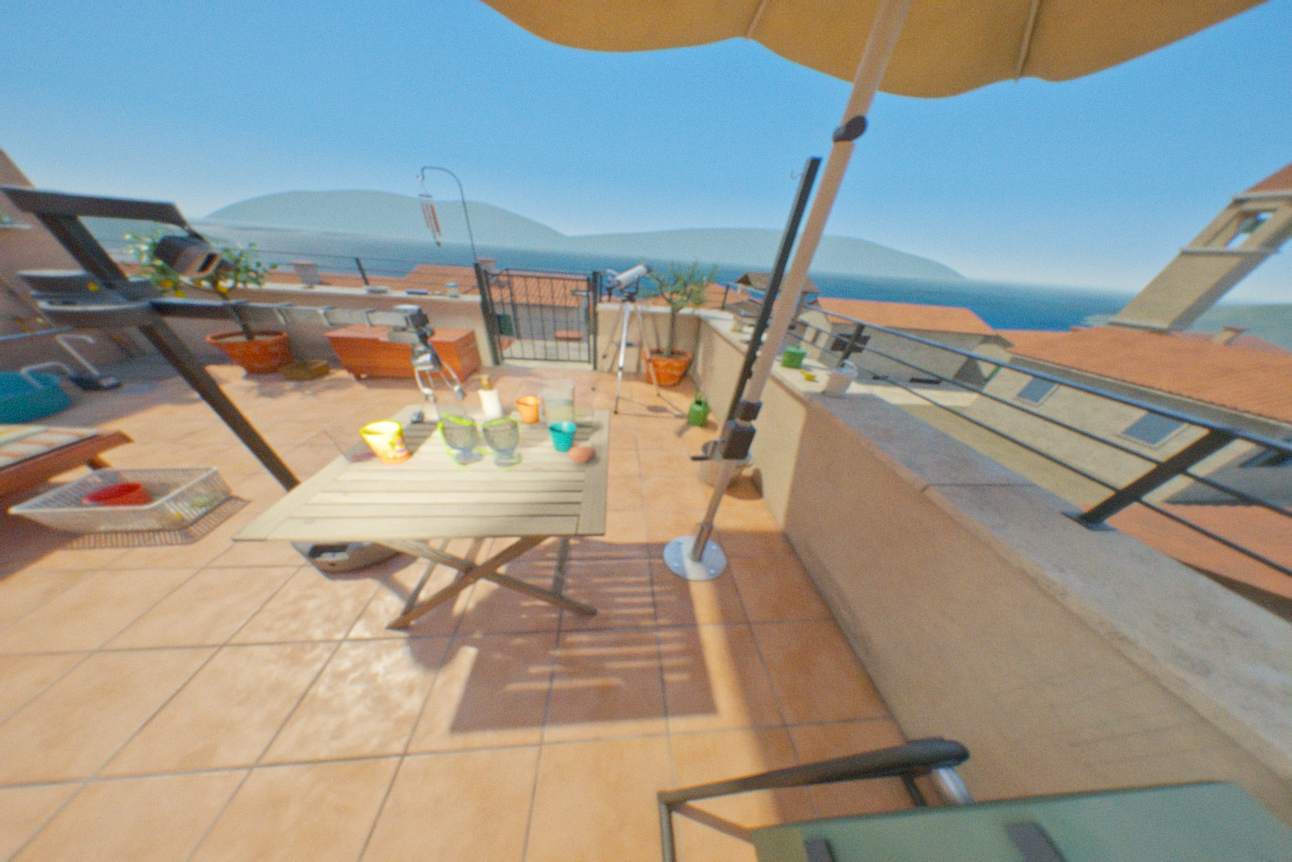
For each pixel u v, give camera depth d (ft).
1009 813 0.949
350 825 2.443
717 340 9.209
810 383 5.150
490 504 2.635
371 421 7.647
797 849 1.157
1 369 7.966
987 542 2.435
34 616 3.538
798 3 3.027
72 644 3.335
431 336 3.113
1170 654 1.686
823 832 1.113
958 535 2.735
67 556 4.172
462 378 9.899
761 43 3.568
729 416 7.311
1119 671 1.860
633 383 11.026
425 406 4.057
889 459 3.307
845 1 2.971
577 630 3.797
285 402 8.176
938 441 3.662
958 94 3.859
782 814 2.640
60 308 2.137
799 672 3.567
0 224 7.805
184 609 3.706
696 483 6.409
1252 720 1.447
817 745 3.035
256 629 3.574
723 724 3.124
